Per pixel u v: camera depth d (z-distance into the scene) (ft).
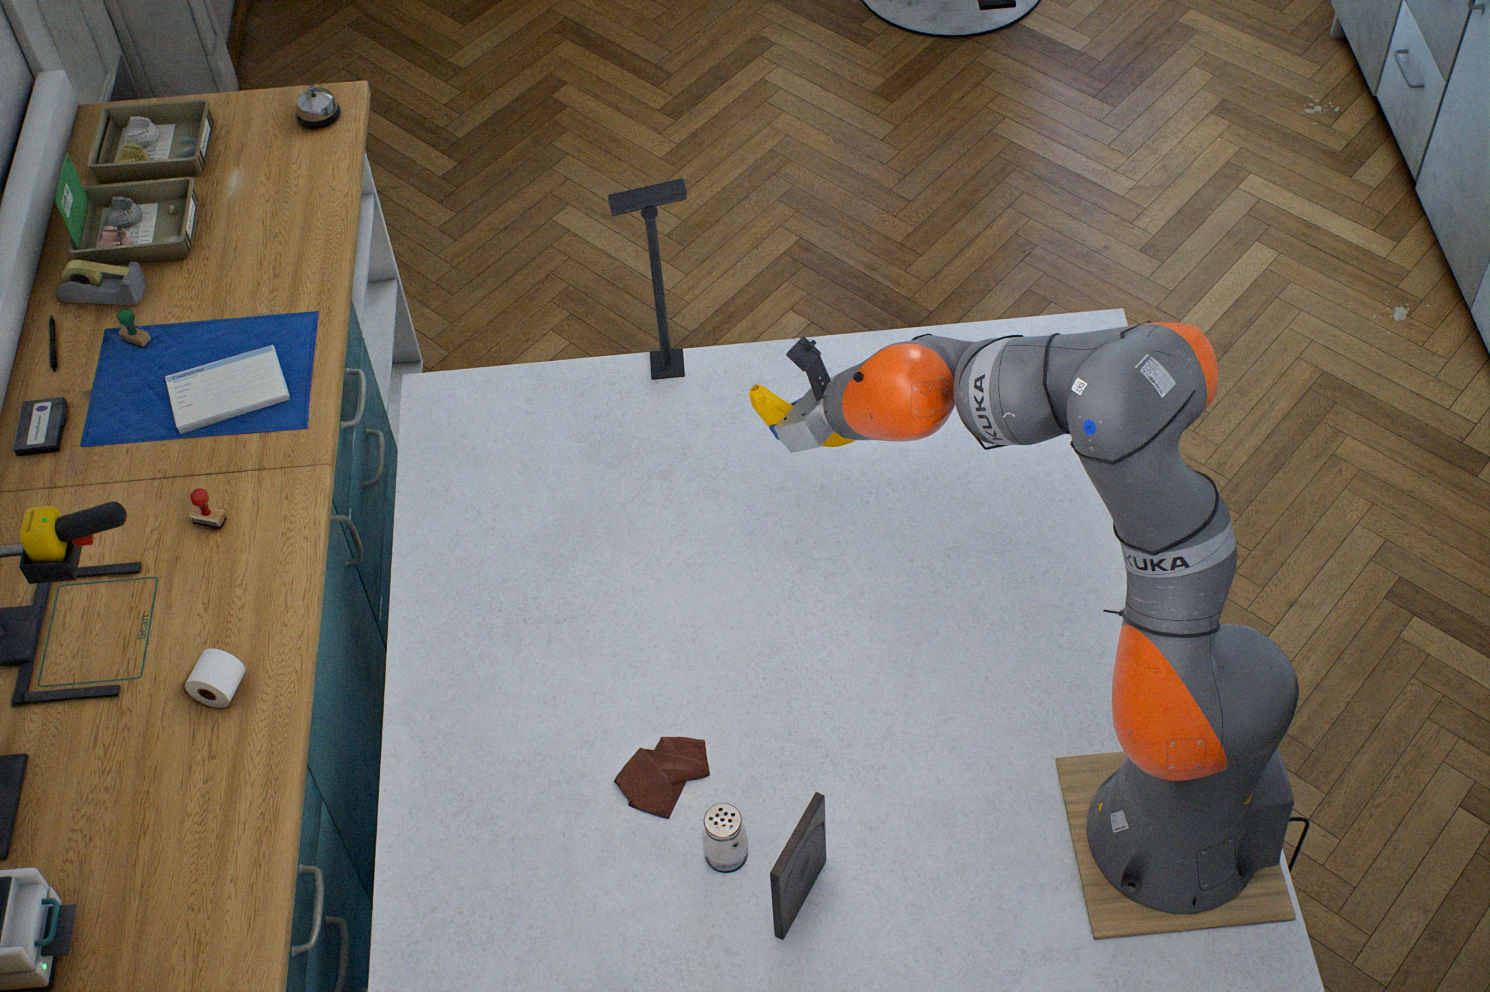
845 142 15.702
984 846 8.388
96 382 10.229
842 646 9.121
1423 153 14.279
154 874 8.273
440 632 9.287
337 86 11.809
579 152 15.779
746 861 8.396
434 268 14.947
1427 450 13.264
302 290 10.628
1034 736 8.744
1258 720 7.182
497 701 9.009
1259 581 12.600
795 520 9.638
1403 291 14.281
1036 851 8.360
